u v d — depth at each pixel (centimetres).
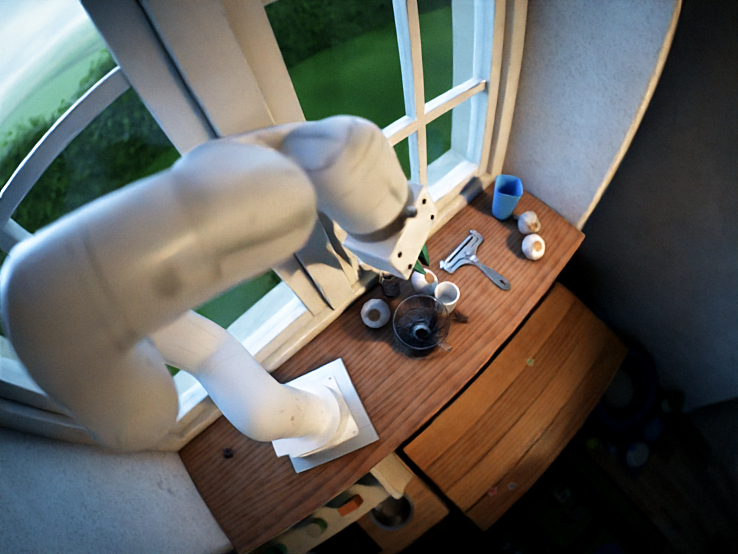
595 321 100.6
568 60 38.7
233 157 15.1
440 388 55.2
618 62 30.7
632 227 94.8
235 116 24.3
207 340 34.3
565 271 150.2
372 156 20.7
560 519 101.2
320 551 78.6
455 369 56.3
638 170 78.1
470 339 58.4
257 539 45.3
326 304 63.0
